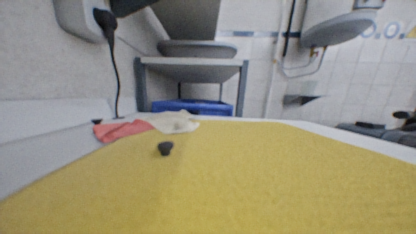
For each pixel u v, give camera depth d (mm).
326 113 1069
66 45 209
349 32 662
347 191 85
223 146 152
